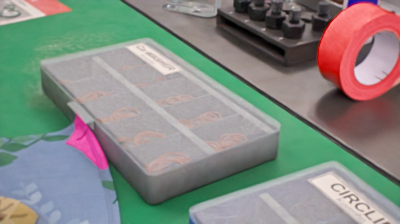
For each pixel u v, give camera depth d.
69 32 0.688
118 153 0.429
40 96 0.546
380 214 0.357
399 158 0.472
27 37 0.671
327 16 0.643
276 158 0.466
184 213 0.402
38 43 0.657
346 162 0.464
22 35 0.676
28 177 0.430
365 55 0.656
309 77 0.601
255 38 0.677
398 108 0.547
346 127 0.513
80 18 0.731
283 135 0.498
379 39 0.569
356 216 0.354
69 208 0.400
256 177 0.443
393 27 0.531
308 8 0.792
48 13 0.741
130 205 0.408
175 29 0.708
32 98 0.542
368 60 0.580
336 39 0.527
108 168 0.441
